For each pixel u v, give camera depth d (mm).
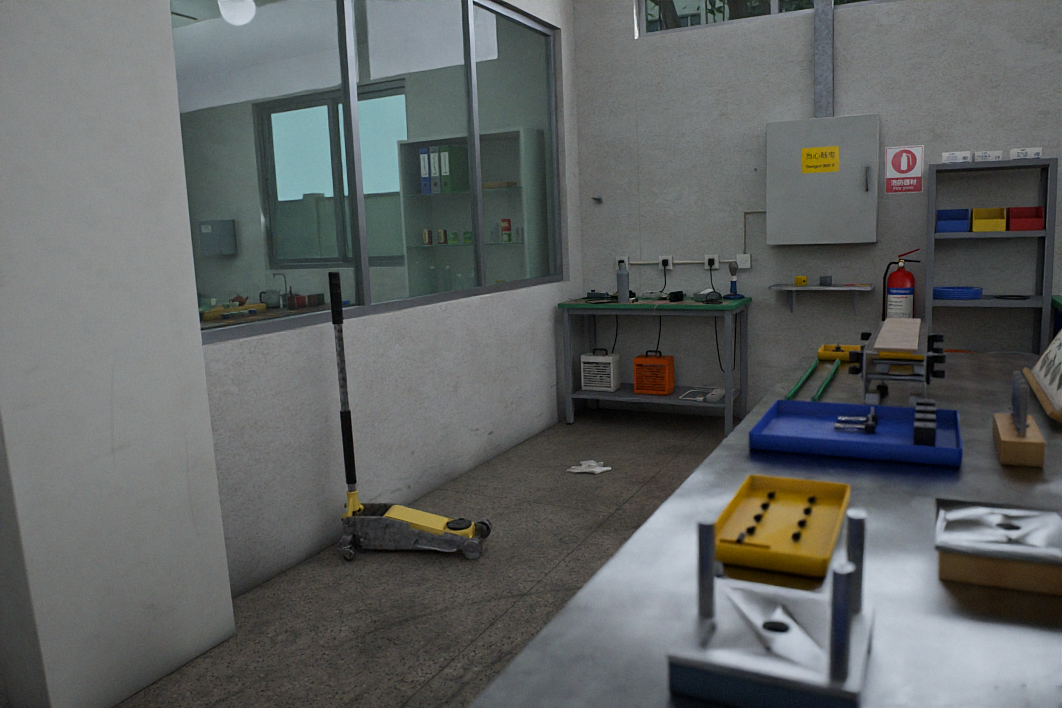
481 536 3157
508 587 2705
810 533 943
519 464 4141
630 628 744
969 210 4155
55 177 1872
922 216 4267
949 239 4222
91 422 1981
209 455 2323
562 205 5037
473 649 2305
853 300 4378
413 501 3624
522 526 3266
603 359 4895
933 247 3930
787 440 1283
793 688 587
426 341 3674
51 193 1865
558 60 4892
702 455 4163
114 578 2050
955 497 1046
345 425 3022
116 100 2008
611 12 4889
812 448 1266
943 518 866
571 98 5019
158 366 2156
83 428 1962
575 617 770
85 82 1929
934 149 4186
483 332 4137
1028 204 4021
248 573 2740
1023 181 4015
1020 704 591
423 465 3685
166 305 2173
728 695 613
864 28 4248
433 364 3732
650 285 5059
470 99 4062
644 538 960
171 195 2173
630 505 3460
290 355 2894
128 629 2090
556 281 5025
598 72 4992
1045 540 791
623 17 4859
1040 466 1147
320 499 3062
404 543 3007
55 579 1903
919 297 4338
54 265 1880
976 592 777
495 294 4237
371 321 3308
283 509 2885
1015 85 3962
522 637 2364
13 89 1770
